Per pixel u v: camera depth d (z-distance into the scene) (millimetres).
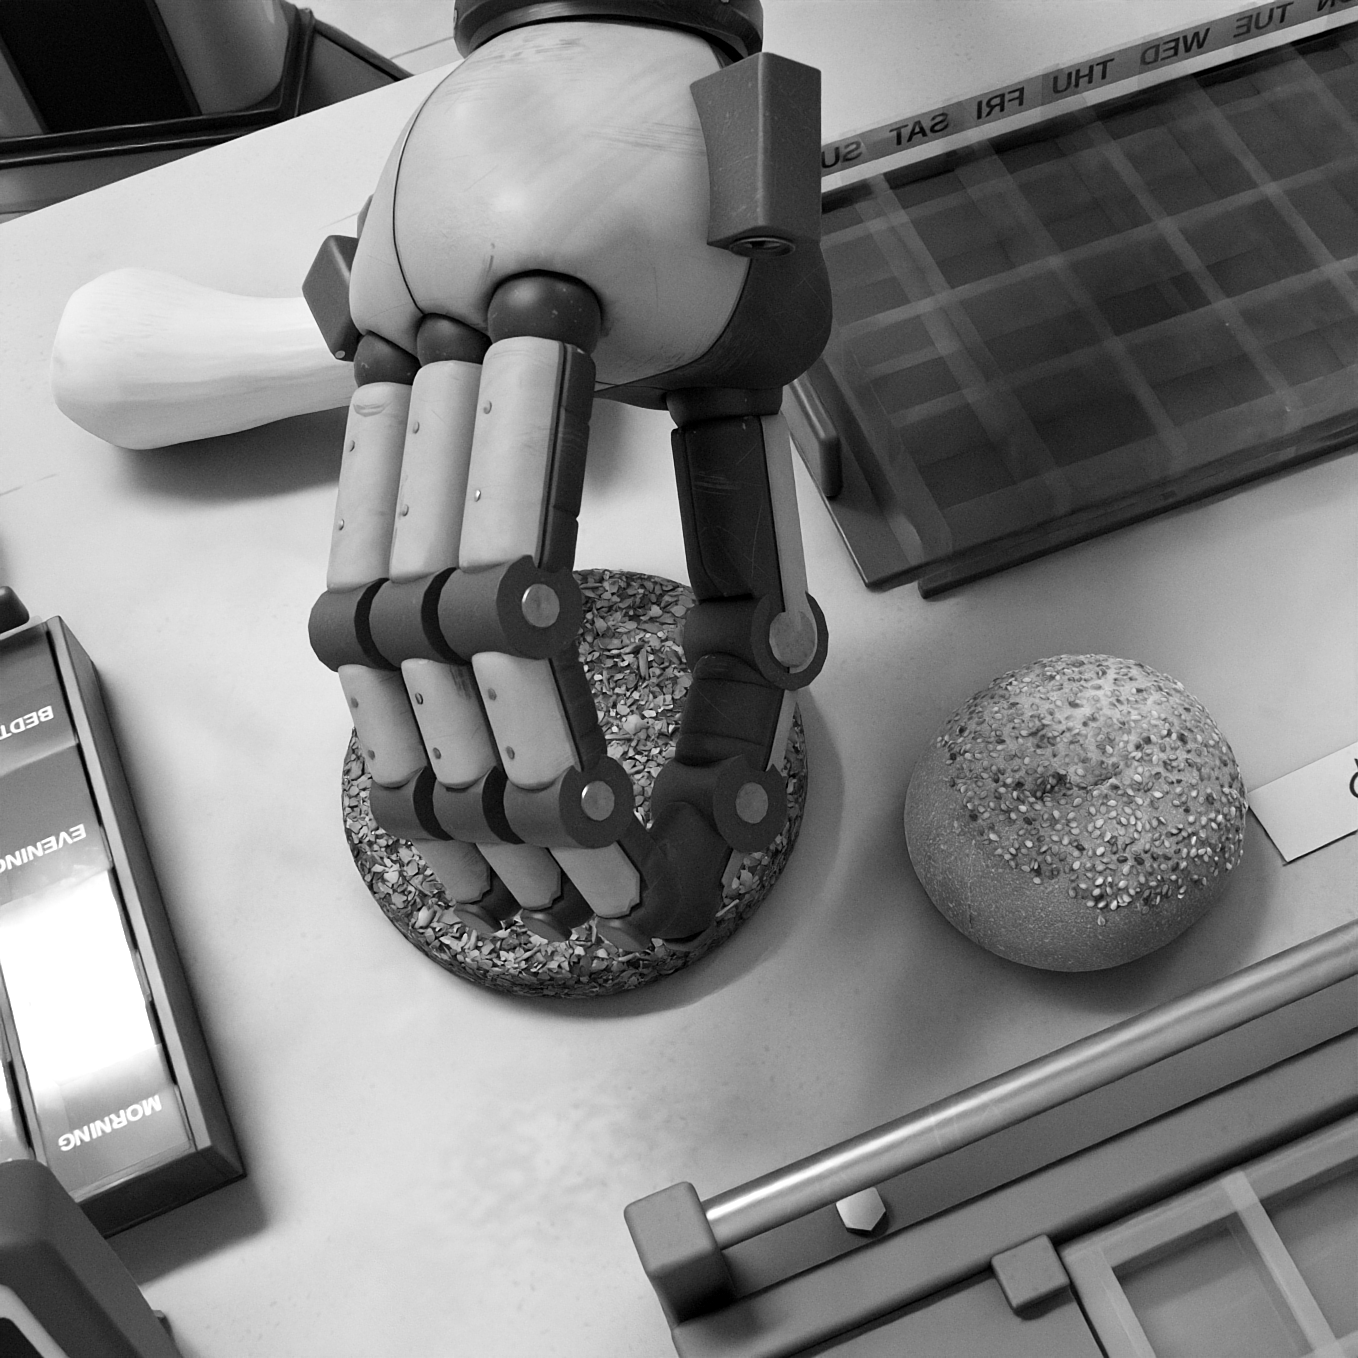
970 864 392
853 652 453
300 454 505
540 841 312
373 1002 417
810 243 315
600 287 309
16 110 1300
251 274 545
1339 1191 361
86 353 475
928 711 442
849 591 463
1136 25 563
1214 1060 378
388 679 335
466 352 321
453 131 316
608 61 322
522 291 305
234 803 449
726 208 313
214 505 499
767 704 359
